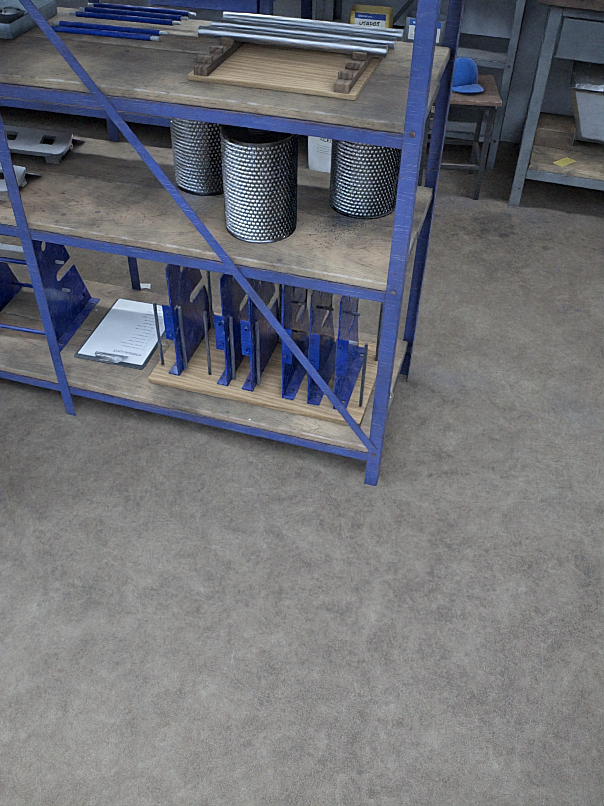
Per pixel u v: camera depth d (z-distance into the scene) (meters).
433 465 2.149
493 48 3.342
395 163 1.779
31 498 2.034
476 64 3.249
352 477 2.111
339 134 1.447
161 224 1.817
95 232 1.788
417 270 2.167
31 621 1.760
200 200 1.909
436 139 1.896
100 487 2.068
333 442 2.029
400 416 2.295
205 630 1.754
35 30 1.789
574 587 1.855
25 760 1.523
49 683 1.648
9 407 2.295
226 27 1.683
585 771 1.525
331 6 3.604
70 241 1.823
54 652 1.704
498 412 2.316
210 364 2.156
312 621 1.776
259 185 1.660
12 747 1.542
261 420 2.072
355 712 1.615
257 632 1.753
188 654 1.708
